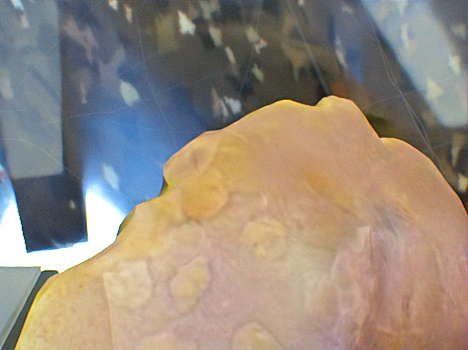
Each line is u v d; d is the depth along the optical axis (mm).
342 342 81
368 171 93
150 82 104
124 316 77
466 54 105
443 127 109
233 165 86
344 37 103
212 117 106
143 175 109
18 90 104
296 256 83
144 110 106
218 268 80
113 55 103
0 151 107
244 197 84
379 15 102
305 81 105
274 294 81
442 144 109
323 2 101
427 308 91
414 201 95
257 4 101
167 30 102
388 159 96
